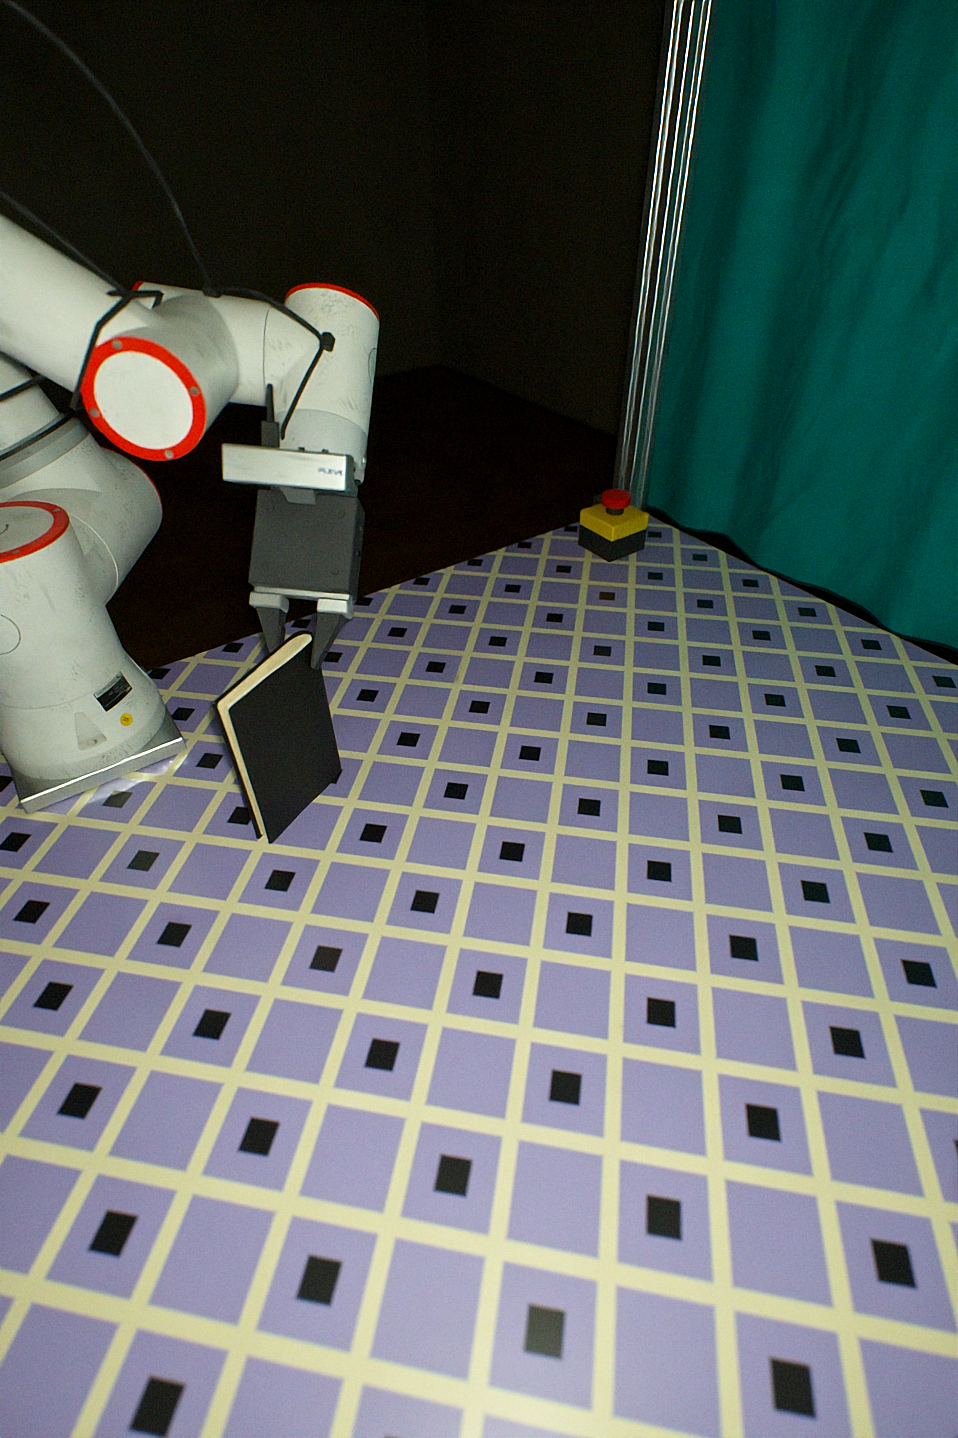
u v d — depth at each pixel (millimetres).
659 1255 398
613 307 3477
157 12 3210
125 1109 460
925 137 656
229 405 4267
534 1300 384
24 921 567
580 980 523
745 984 519
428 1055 483
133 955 543
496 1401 354
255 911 572
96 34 3139
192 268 3797
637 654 830
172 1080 473
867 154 697
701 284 909
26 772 663
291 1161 436
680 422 1017
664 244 866
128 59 3237
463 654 835
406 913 568
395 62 3820
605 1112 455
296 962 537
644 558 1004
